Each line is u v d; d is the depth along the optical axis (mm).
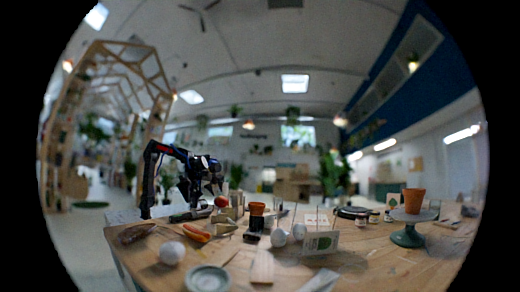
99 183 1980
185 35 2424
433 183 1439
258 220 493
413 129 1943
